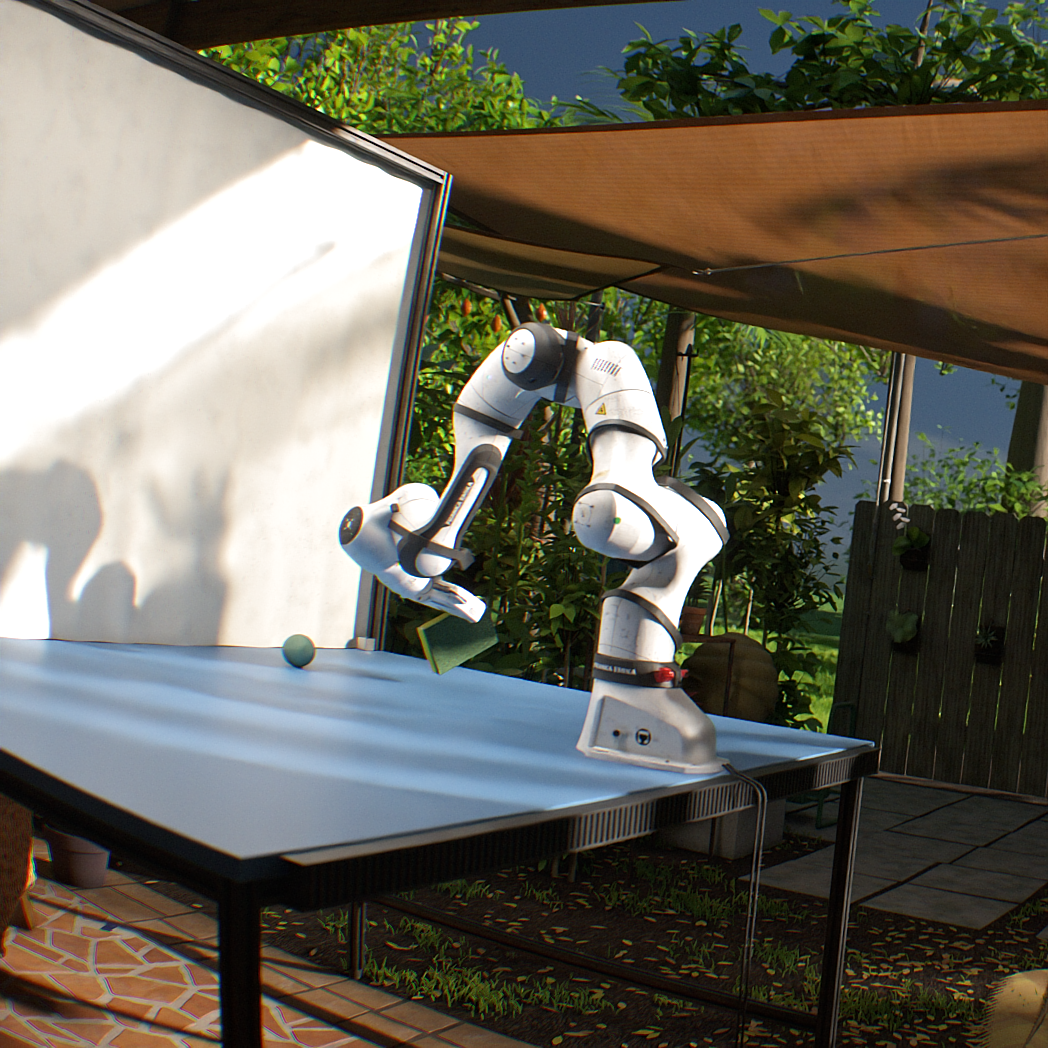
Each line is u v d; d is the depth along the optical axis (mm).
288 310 2451
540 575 3997
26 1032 1774
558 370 1985
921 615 6864
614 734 1832
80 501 1977
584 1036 2602
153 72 2027
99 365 1998
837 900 2366
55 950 2233
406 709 1981
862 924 3868
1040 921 4152
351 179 2578
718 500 5229
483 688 2397
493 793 1462
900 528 6773
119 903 2679
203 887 1009
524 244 4094
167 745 1348
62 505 1942
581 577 4376
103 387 2010
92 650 1910
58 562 1938
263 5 3495
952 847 5193
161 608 2176
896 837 5264
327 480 2597
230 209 2266
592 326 5970
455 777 1516
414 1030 2433
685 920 3642
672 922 3600
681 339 9365
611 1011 2788
